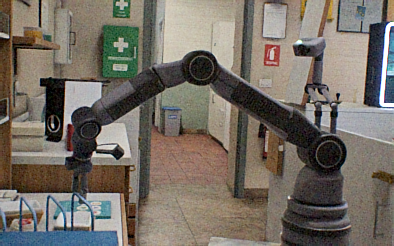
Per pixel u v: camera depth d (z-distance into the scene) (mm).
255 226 3903
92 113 1103
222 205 4453
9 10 1570
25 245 780
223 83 1120
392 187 2046
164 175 5556
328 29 4698
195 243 3467
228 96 1125
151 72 1101
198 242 3490
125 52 4274
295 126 1149
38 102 2674
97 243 803
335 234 1145
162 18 9001
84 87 2053
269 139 3471
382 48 3049
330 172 1168
